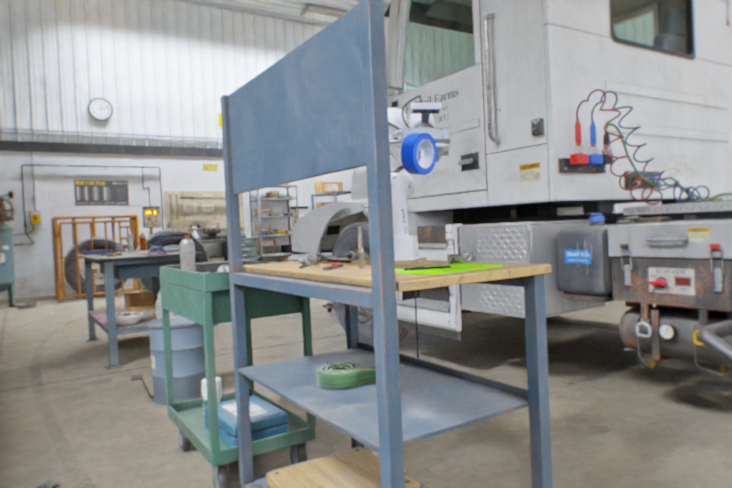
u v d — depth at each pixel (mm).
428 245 3655
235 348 2012
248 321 2831
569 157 3096
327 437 2666
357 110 1263
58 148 9655
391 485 1197
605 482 2086
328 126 1381
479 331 5076
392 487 1198
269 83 1675
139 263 4534
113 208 10141
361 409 1492
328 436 2679
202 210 10984
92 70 9967
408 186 1827
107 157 10092
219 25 11211
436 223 4262
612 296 2798
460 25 4795
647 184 3453
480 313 6071
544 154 3077
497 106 3353
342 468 2025
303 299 2237
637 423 2661
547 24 3021
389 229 1197
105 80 10081
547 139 3061
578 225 3197
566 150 3082
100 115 9980
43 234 9546
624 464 2230
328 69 1366
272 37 11824
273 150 1675
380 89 1187
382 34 1190
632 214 3231
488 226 3225
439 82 3783
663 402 2939
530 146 3155
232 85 11352
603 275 2742
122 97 10230
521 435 2579
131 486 2238
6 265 8639
